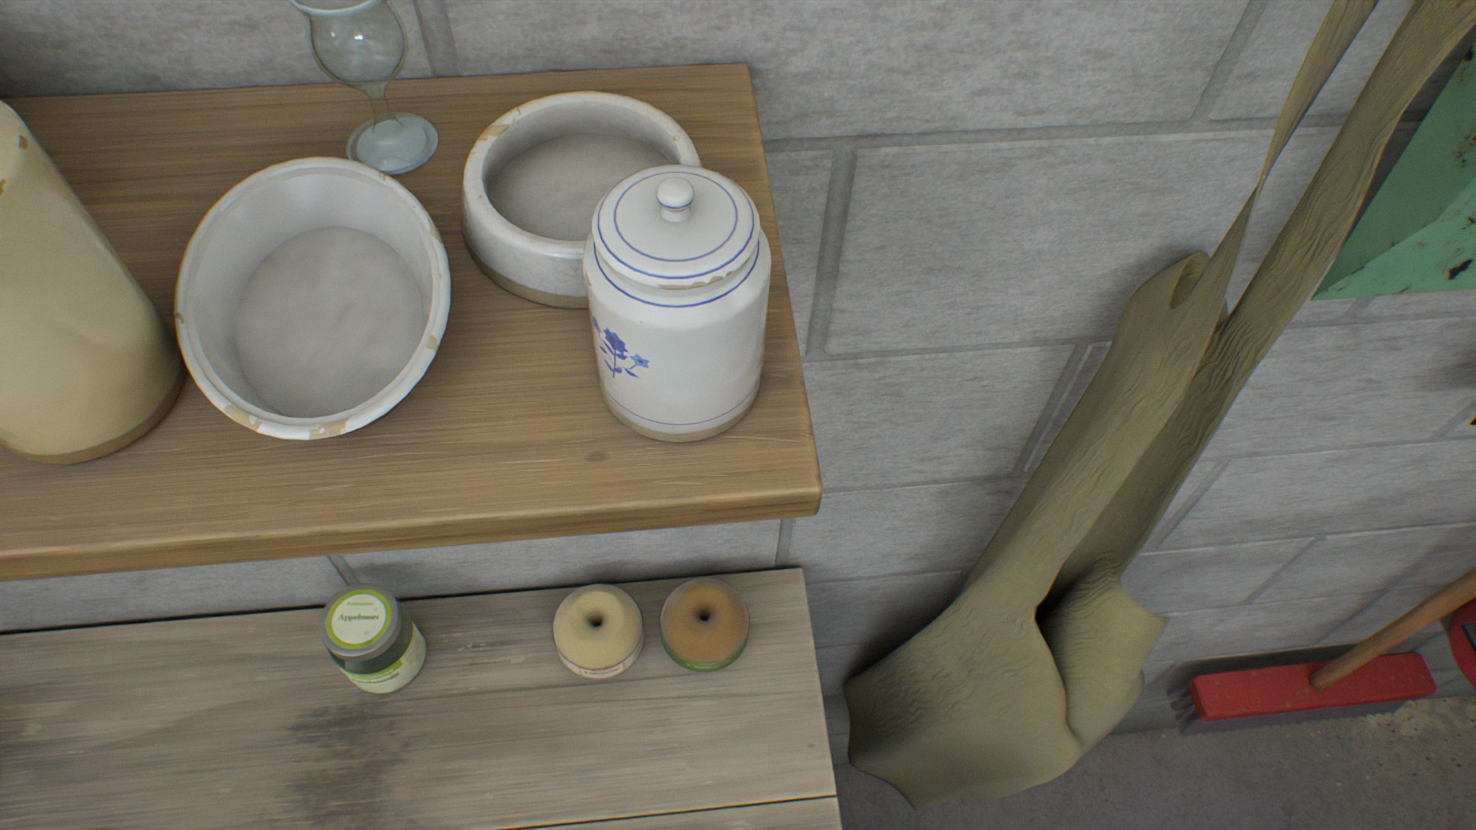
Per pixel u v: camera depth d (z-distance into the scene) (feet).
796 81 1.692
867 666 4.301
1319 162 1.986
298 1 1.471
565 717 3.015
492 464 1.223
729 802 2.897
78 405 1.127
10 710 2.974
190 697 3.010
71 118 1.524
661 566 3.233
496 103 1.568
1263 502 3.336
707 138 1.540
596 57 1.610
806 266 2.085
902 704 3.713
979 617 2.975
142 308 1.172
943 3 1.593
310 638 3.120
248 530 1.166
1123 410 2.139
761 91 1.702
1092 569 2.947
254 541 1.172
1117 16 1.648
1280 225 2.136
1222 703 4.558
